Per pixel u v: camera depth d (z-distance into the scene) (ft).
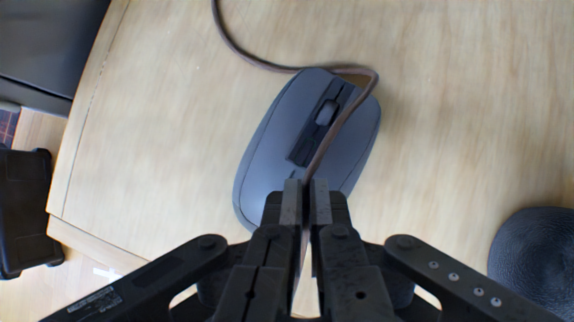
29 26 0.580
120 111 0.707
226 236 0.666
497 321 0.197
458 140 0.628
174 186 0.683
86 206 0.704
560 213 0.468
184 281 0.267
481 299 0.219
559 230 0.443
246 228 0.605
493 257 0.567
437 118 0.635
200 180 0.678
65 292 3.842
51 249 3.586
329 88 0.604
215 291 0.302
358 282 0.231
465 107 0.630
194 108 0.688
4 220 2.917
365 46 0.659
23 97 0.633
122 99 0.708
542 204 0.598
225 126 0.679
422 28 0.648
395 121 0.644
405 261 0.272
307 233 0.455
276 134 0.569
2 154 3.029
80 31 0.743
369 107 0.599
